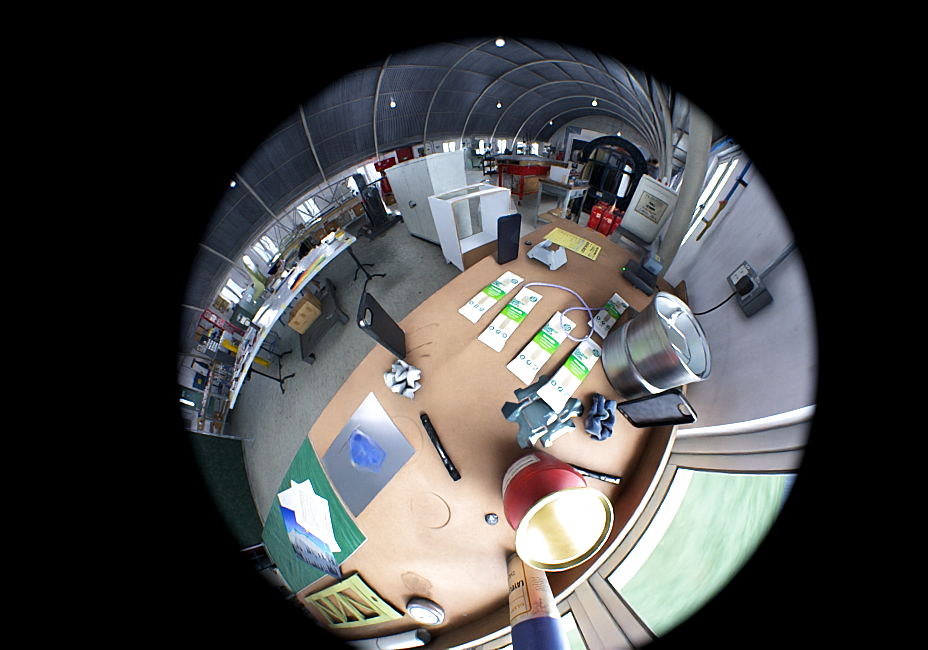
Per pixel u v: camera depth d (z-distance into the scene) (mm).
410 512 207
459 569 158
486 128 3954
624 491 206
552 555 85
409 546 173
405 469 241
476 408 289
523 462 209
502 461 252
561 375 293
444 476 240
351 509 189
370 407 284
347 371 1238
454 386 304
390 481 229
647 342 197
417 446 260
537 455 225
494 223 1450
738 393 115
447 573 151
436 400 294
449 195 1241
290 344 1407
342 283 1799
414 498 220
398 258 1887
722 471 95
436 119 2405
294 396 1106
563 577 126
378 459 243
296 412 1035
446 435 270
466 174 4882
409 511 208
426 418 268
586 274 429
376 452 248
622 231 608
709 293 289
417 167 885
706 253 324
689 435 218
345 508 187
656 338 178
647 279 376
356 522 178
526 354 318
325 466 220
